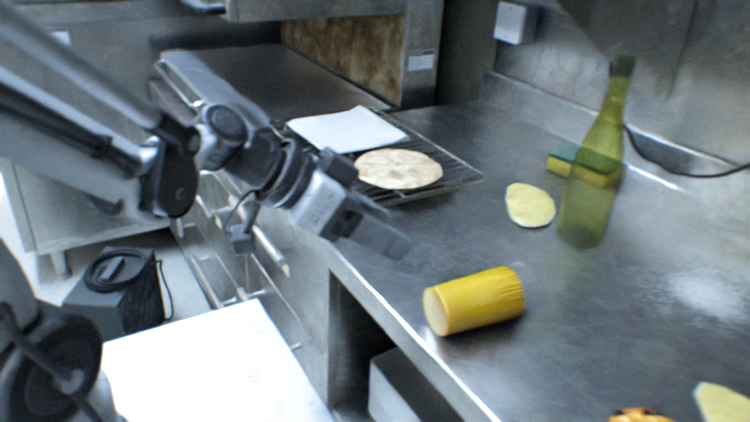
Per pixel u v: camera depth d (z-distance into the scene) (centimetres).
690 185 107.3
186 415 59.0
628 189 108.5
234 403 60.7
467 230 91.7
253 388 62.7
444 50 164.0
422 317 72.1
